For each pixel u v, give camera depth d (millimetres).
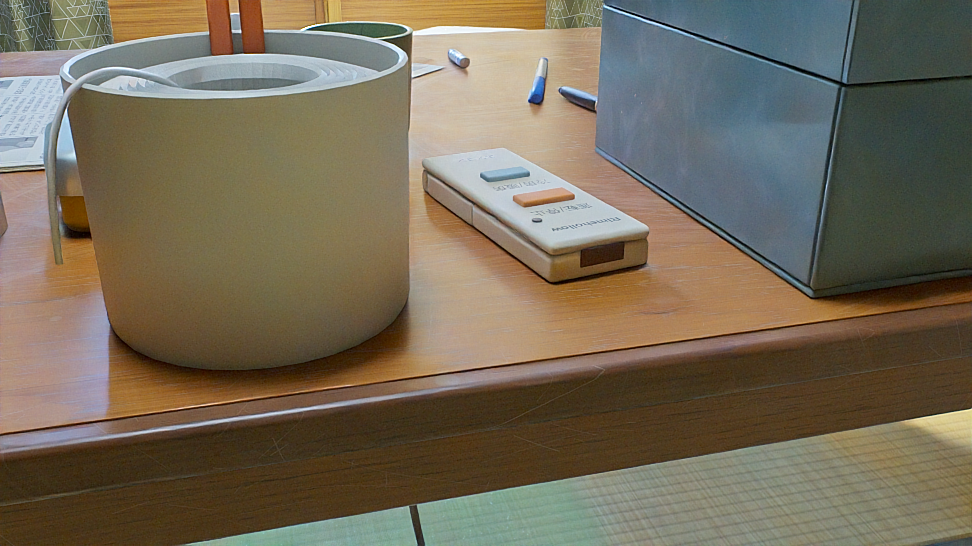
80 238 496
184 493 379
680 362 385
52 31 2114
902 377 465
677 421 436
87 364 373
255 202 341
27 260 468
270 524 397
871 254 431
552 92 808
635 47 568
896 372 463
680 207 539
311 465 391
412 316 414
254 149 333
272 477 388
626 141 595
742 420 447
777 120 440
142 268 357
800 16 415
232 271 350
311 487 395
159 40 425
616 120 606
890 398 469
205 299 355
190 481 378
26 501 329
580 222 463
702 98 502
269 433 344
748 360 394
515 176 525
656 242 495
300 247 354
